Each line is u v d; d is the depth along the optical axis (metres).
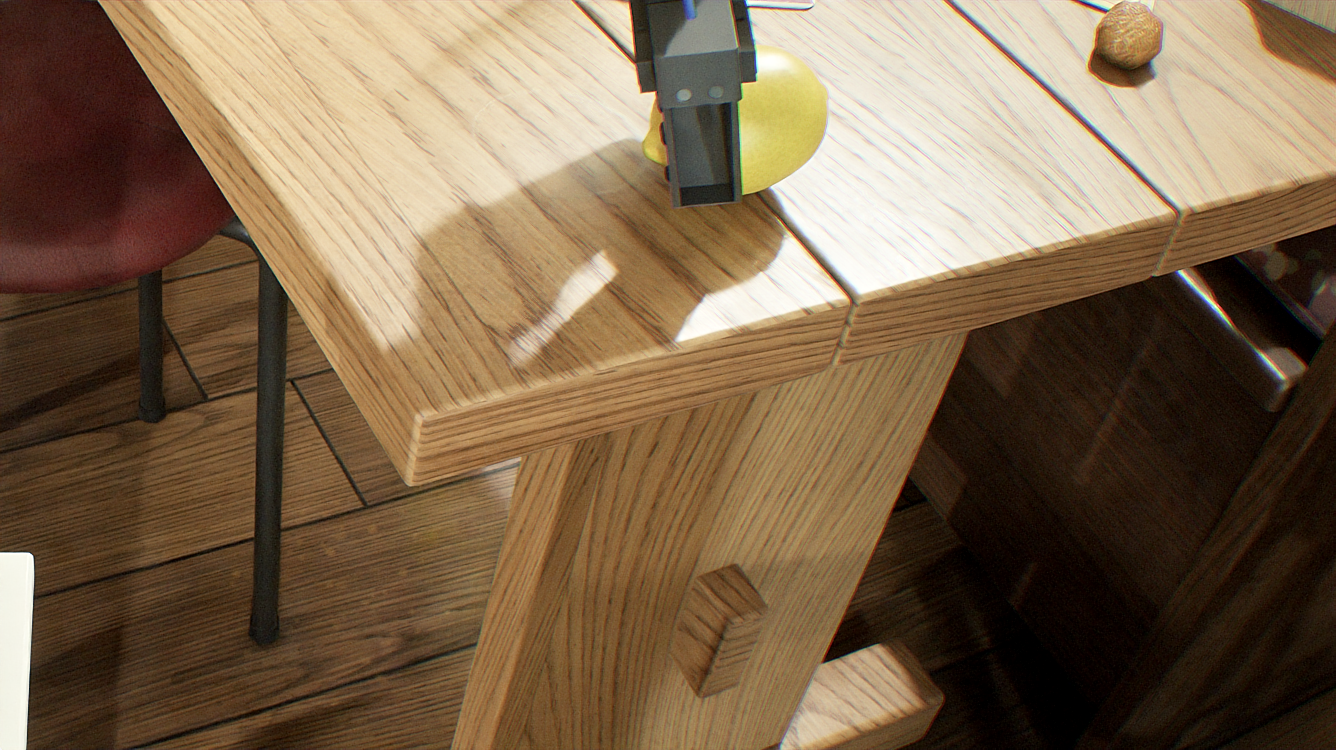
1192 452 1.112
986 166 0.643
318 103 0.667
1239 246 0.657
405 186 0.632
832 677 1.309
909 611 1.425
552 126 0.656
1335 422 0.979
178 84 0.700
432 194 0.629
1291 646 1.252
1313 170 0.647
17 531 1.507
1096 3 0.725
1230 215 0.638
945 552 1.468
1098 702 1.265
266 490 1.295
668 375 0.583
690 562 1.033
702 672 1.067
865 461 1.022
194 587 1.462
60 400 1.611
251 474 1.546
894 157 0.646
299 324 1.674
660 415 0.598
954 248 0.609
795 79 0.591
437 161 0.642
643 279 0.597
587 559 0.991
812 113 0.593
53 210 1.073
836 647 1.403
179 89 0.701
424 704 1.378
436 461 0.574
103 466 1.555
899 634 1.409
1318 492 1.048
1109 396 1.183
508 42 0.695
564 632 1.040
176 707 1.382
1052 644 1.307
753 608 1.029
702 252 0.606
